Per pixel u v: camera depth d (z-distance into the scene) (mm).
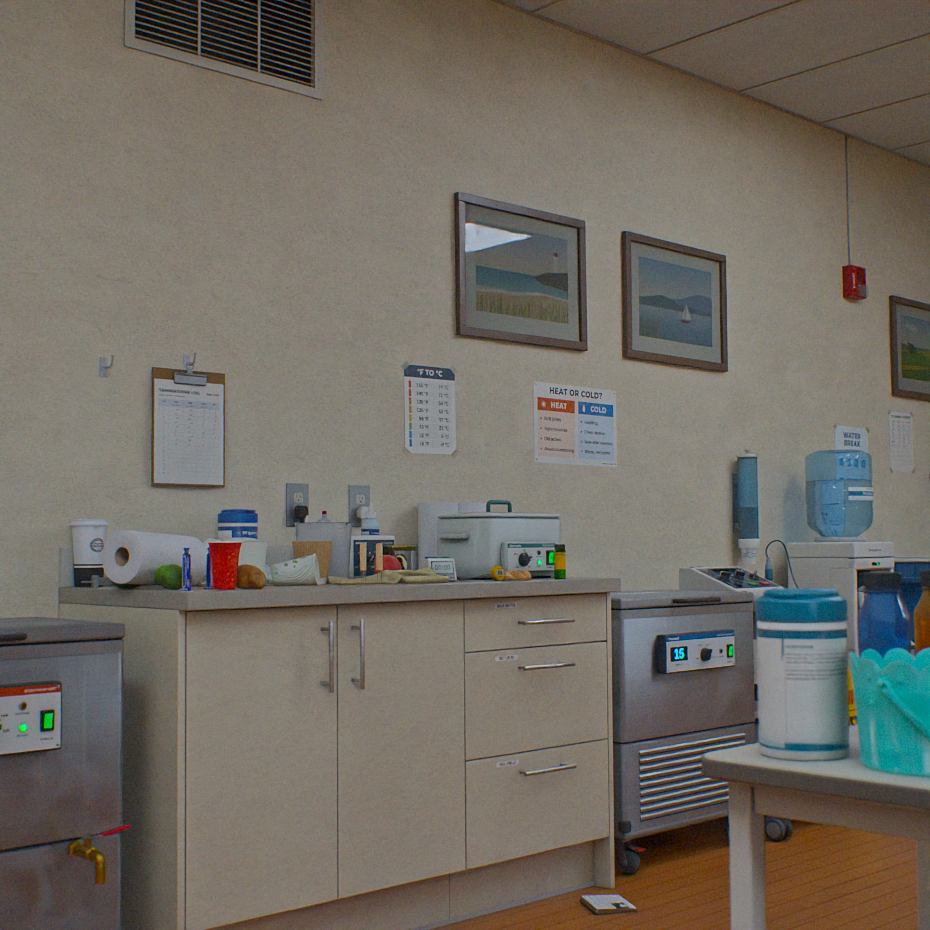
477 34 4468
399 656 3349
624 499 4867
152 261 3584
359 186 4087
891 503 6163
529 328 4555
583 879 3864
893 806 1455
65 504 3379
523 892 3696
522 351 4541
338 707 3211
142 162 3578
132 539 3061
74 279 3426
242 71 3803
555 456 4625
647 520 4950
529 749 3647
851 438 5949
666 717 4109
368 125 4124
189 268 3662
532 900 3715
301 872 3114
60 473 3374
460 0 4422
